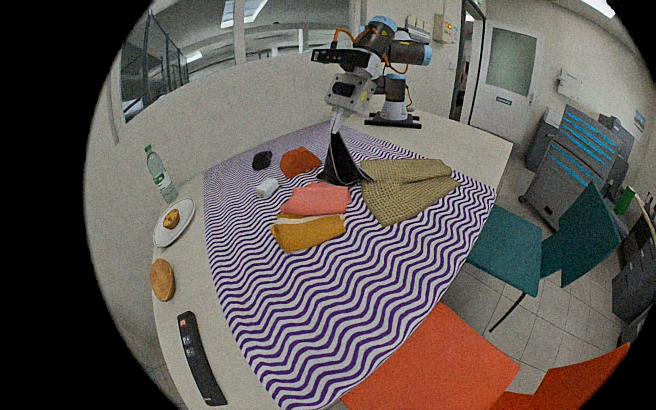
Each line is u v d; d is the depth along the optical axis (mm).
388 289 236
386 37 274
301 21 4845
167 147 329
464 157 564
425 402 218
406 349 348
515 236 632
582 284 683
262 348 144
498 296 818
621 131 597
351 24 706
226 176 450
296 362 141
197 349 89
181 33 1238
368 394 245
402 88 691
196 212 321
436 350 339
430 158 544
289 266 254
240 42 397
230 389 72
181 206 318
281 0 2476
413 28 893
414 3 781
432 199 388
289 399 93
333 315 201
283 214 304
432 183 434
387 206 368
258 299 201
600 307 428
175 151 366
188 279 185
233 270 229
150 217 313
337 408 375
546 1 647
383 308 213
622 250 692
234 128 541
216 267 224
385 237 310
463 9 1112
